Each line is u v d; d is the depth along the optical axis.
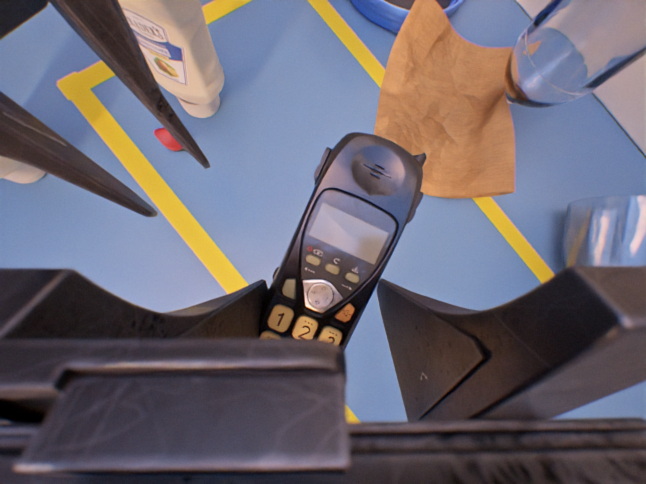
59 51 0.278
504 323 0.052
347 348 0.282
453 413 0.073
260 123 0.299
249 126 0.297
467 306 0.307
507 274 0.319
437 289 0.304
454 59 0.346
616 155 0.366
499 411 0.058
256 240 0.282
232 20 0.310
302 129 0.305
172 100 0.288
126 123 0.278
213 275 0.272
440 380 0.078
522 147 0.346
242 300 0.108
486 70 0.345
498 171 0.287
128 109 0.280
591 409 0.313
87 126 0.272
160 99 0.089
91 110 0.275
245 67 0.305
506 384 0.052
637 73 0.330
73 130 0.270
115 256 0.261
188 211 0.276
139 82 0.083
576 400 0.053
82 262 0.256
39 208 0.257
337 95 0.317
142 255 0.265
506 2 0.373
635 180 0.366
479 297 0.311
